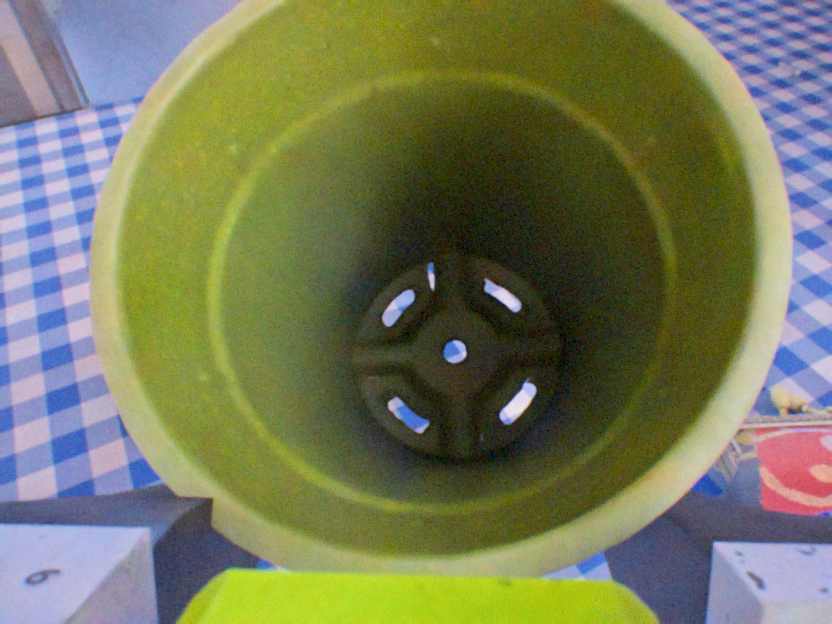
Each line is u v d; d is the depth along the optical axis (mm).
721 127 103
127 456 264
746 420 257
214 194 132
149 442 97
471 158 165
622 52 116
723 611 69
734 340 93
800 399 269
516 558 87
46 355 304
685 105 109
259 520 93
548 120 141
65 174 414
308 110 140
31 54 1652
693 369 102
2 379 294
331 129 146
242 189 138
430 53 136
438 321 206
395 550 92
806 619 61
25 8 1577
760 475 226
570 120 136
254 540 91
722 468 247
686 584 79
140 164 113
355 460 145
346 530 98
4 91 1679
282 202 150
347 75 138
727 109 101
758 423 255
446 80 141
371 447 167
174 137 118
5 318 322
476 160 165
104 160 425
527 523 96
